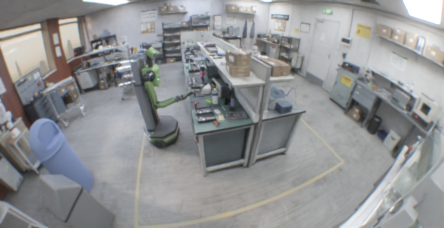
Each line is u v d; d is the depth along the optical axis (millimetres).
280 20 5310
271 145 1838
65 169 979
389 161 1605
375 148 1926
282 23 5249
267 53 6782
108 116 2617
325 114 2873
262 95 1283
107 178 1501
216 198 1476
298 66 4634
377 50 2136
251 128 1472
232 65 1261
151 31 5049
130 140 2127
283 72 1251
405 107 1514
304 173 1716
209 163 1701
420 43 973
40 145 711
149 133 1946
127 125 2427
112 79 4056
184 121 2602
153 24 4930
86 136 2070
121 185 1465
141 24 4771
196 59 3217
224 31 5766
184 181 1636
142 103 1752
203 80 2181
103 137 2111
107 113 2703
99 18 4006
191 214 1303
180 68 5048
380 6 1513
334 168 1725
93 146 1909
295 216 1254
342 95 3002
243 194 1521
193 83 2087
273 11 5593
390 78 1952
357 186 1408
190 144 2153
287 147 1906
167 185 1568
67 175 997
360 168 1642
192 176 1703
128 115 2682
